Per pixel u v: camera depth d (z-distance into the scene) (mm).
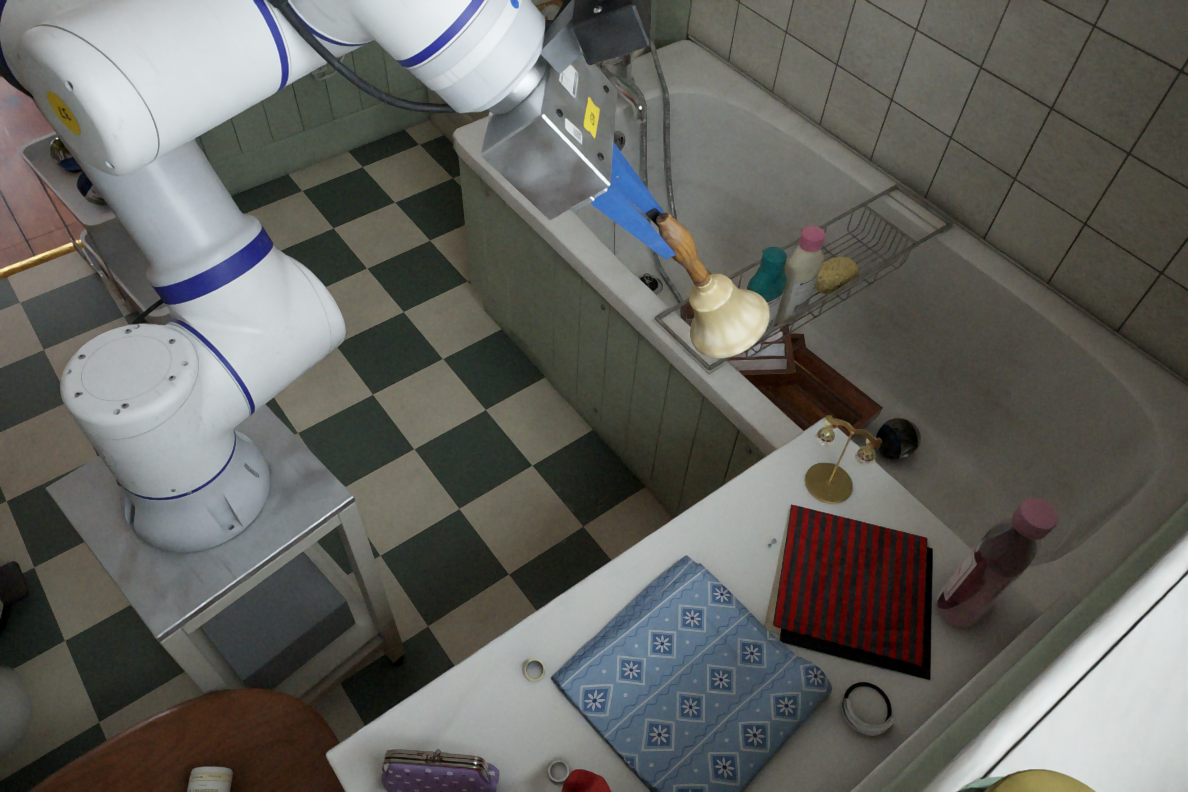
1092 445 1662
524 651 977
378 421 2138
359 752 905
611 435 2017
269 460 1327
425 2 567
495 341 2309
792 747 925
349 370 2230
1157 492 1429
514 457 2090
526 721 931
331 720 1704
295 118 2578
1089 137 1513
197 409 1091
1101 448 1641
